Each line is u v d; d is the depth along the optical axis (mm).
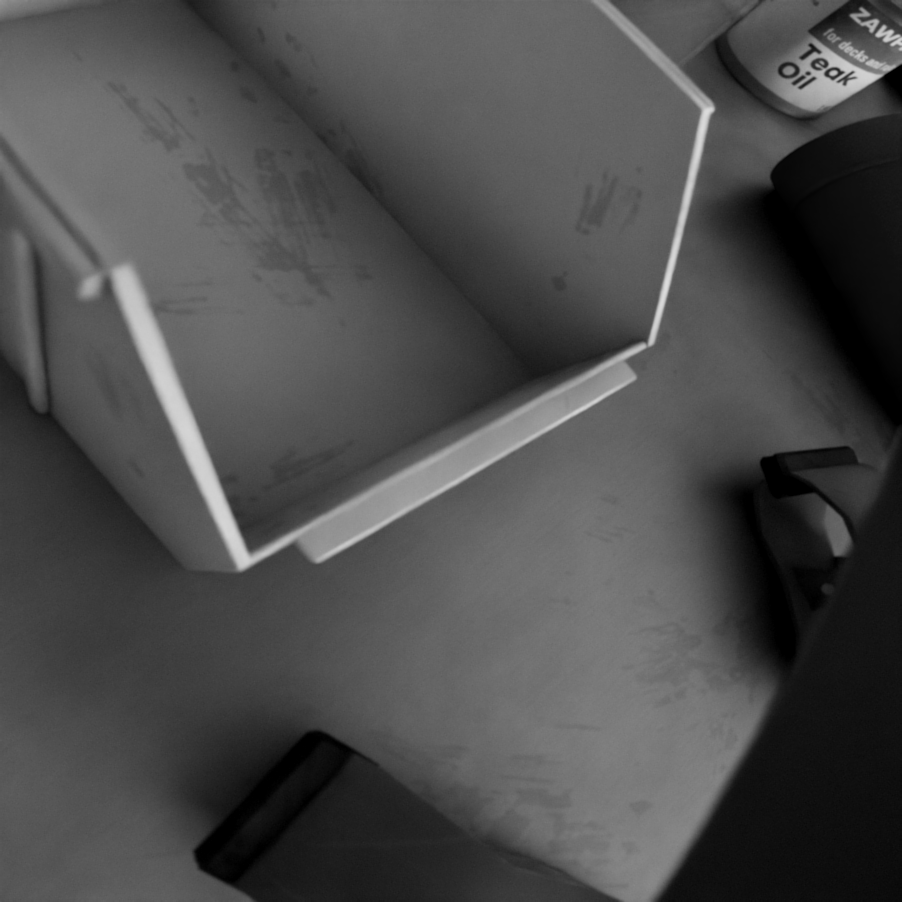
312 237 240
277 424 215
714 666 257
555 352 244
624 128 173
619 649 243
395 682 209
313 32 220
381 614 214
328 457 218
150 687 183
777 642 273
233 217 230
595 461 263
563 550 246
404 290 248
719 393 301
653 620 252
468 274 248
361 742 200
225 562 152
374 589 215
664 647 251
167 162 227
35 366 153
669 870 225
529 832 210
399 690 209
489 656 223
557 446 258
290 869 149
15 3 211
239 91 247
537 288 230
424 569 224
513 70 182
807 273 358
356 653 207
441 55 194
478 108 199
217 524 135
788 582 274
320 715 198
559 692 229
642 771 232
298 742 175
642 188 181
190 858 173
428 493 170
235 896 173
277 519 187
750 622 270
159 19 243
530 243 220
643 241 192
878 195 304
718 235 336
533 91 183
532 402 190
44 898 156
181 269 217
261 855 154
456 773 208
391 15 196
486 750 213
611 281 208
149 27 240
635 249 195
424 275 253
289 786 163
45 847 160
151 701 182
